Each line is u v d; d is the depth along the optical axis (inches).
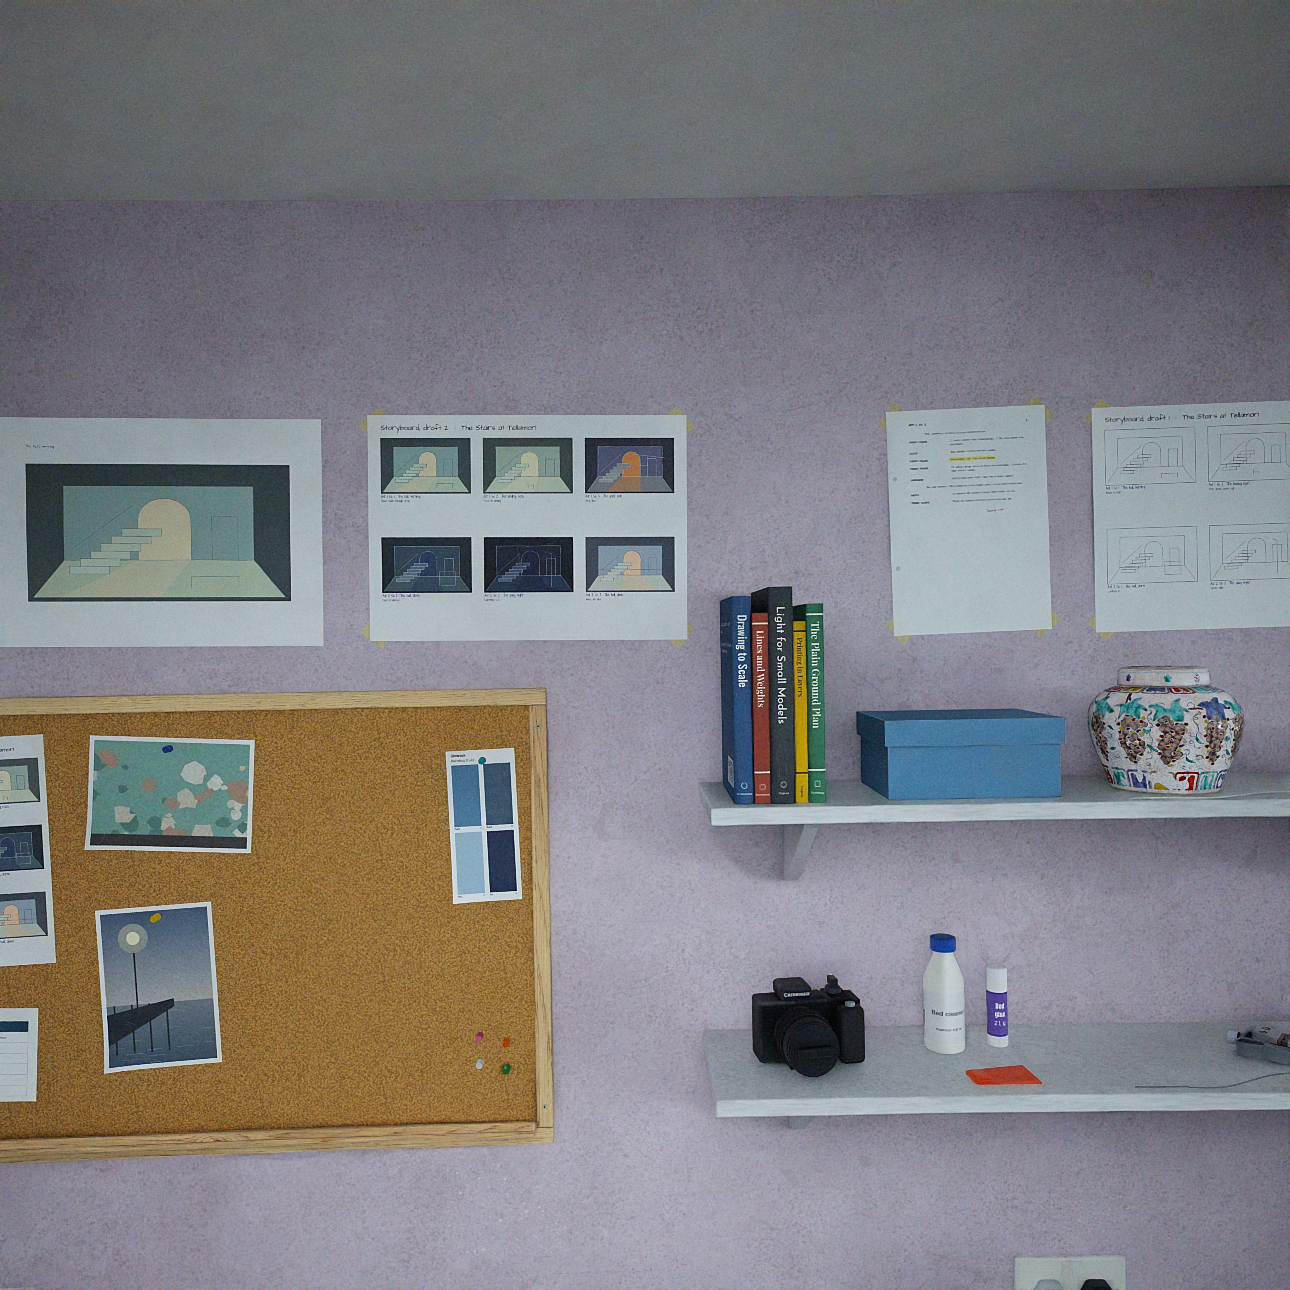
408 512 55.79
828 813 47.78
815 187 54.82
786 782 48.53
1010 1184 57.00
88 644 55.60
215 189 54.08
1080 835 56.71
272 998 55.75
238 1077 55.80
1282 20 41.15
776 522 56.16
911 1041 54.48
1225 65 44.20
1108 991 56.89
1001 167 53.03
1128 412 56.31
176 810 55.46
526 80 43.94
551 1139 55.87
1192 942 56.91
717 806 48.19
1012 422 56.22
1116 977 56.88
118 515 55.45
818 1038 48.75
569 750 56.22
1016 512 56.29
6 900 55.41
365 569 55.88
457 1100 55.99
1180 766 49.07
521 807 55.76
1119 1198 57.10
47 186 53.69
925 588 56.31
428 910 55.79
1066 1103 48.18
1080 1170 57.04
